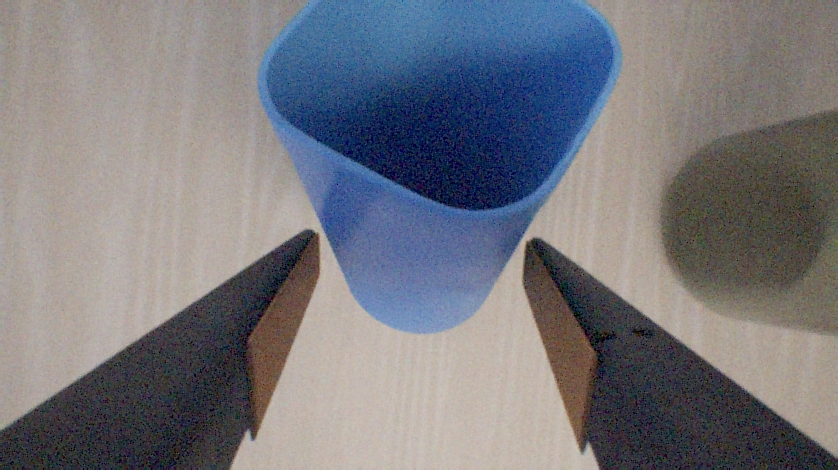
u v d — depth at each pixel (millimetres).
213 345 102
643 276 330
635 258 329
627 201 329
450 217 110
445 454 308
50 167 276
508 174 186
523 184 180
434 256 131
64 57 278
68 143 278
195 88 289
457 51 164
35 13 276
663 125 334
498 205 198
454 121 185
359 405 300
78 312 278
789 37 349
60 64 278
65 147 278
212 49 290
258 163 293
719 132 340
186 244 287
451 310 173
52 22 278
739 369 340
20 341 273
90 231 279
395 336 304
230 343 105
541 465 317
